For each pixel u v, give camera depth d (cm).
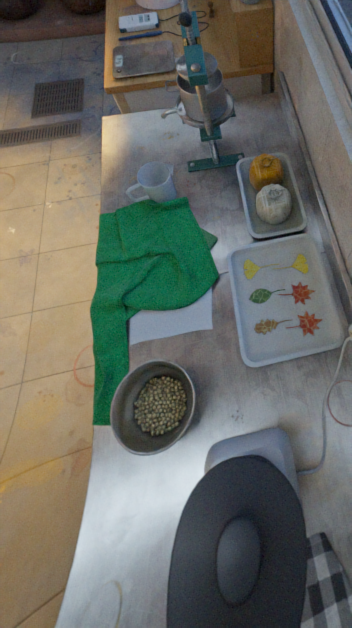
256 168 103.3
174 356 86.8
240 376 84.9
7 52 266.0
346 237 84.7
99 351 85.9
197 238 100.6
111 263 97.5
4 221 198.7
